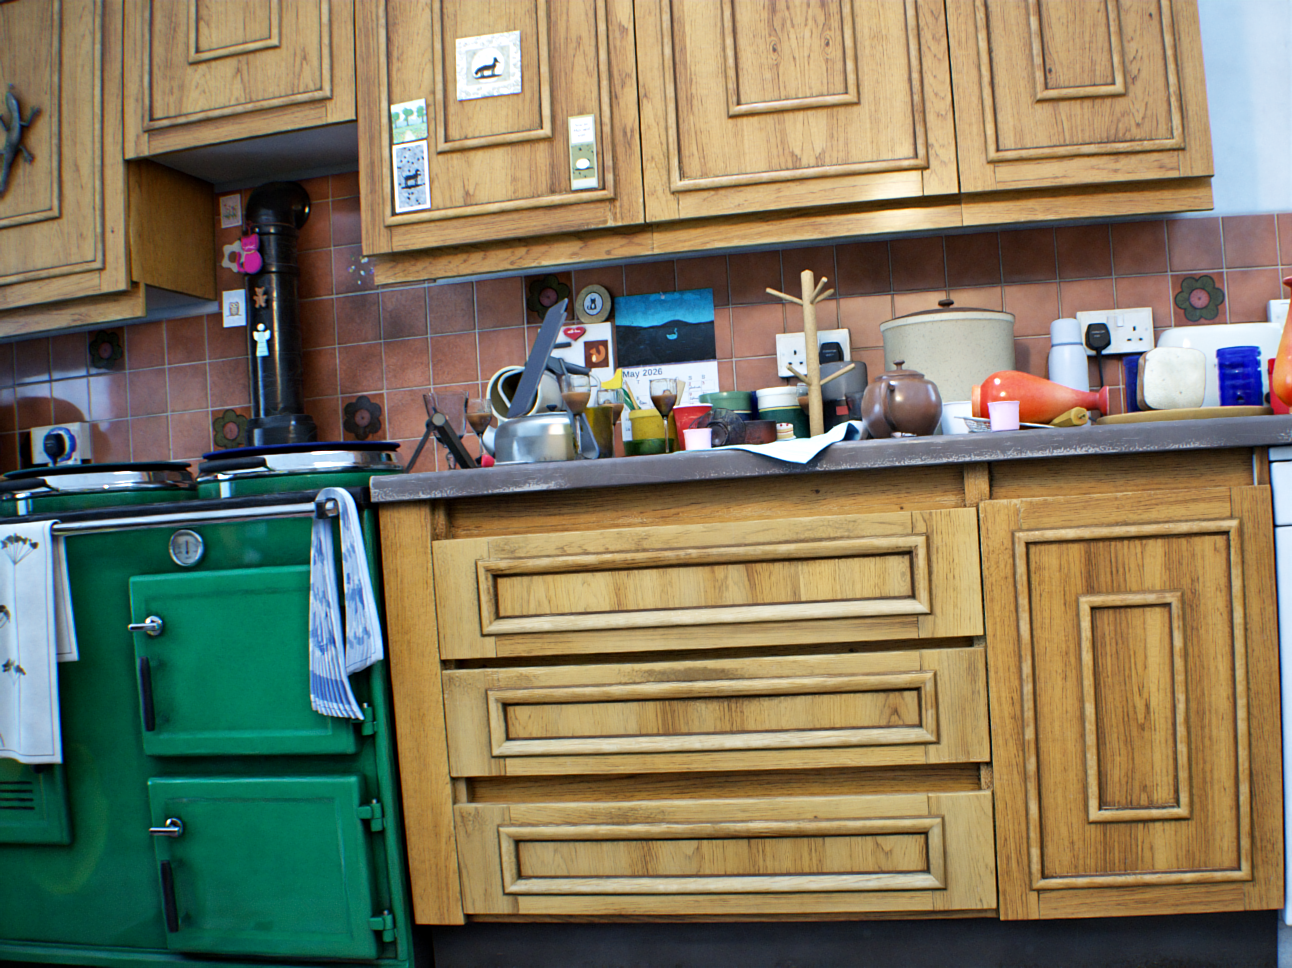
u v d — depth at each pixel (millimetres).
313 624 2147
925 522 2069
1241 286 2581
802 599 2112
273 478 2274
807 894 2127
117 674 2274
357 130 2625
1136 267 2610
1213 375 2362
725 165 2380
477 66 2437
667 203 2399
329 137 2652
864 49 2332
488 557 2179
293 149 2708
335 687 2142
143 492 2424
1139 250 2607
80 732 2293
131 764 2279
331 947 2197
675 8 2379
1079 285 2629
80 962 2306
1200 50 2242
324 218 2863
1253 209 2576
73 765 2299
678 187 2387
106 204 2575
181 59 2536
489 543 2178
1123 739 2041
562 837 2183
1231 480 2036
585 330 2762
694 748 2138
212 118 2526
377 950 2198
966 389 2401
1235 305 2584
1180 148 2255
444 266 2521
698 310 2746
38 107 2594
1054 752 2058
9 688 2220
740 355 2739
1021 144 2300
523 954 2270
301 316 2882
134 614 2223
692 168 2390
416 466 2857
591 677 2163
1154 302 2608
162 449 2952
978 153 2311
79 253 2591
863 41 2332
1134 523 2021
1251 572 1998
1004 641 2060
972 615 2065
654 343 2763
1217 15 2565
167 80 2543
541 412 2678
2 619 2214
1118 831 2049
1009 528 2050
